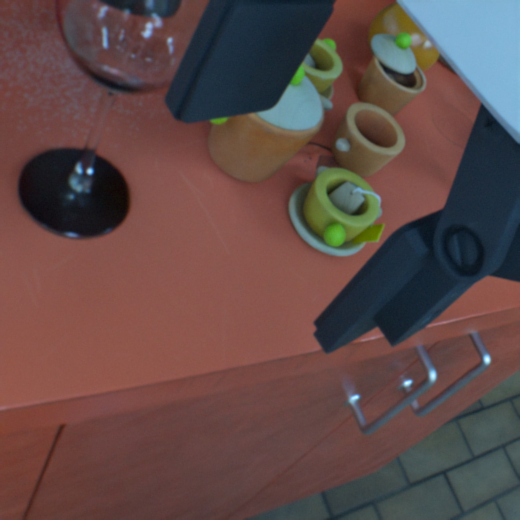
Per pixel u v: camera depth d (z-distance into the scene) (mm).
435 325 505
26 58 429
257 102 169
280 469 812
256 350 400
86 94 443
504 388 1724
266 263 447
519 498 1516
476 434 1570
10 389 298
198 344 379
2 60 415
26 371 309
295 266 460
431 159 641
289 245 469
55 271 352
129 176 424
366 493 1303
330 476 1042
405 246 118
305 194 498
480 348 641
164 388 361
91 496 549
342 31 695
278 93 172
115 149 430
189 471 623
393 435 975
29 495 474
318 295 456
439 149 660
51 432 392
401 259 119
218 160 466
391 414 622
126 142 439
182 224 426
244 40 144
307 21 155
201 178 460
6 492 446
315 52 586
